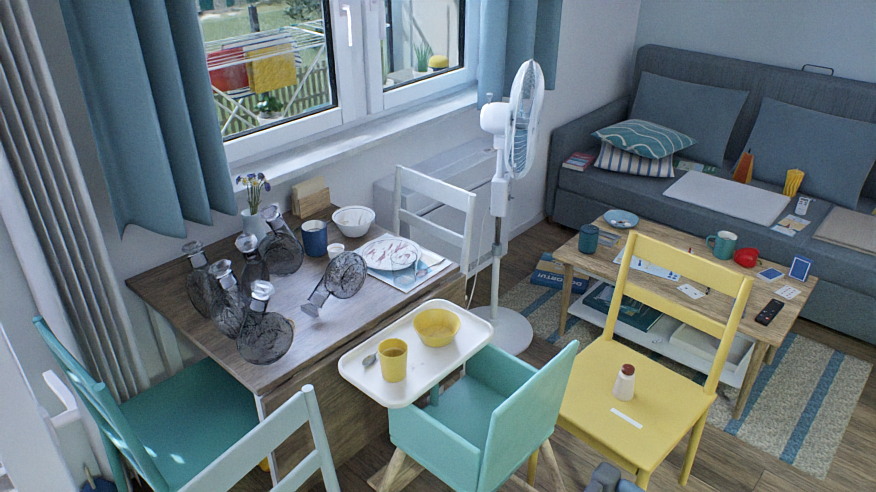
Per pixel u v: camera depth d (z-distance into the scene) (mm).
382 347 1530
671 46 3718
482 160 2750
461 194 2196
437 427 1421
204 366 2001
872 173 3103
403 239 2056
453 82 2767
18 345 1735
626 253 1973
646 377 1966
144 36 1509
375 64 2387
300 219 2214
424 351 1629
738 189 3158
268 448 1294
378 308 1772
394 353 1556
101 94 1560
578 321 2928
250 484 2157
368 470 2208
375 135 2366
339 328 1695
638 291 1988
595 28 3452
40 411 988
